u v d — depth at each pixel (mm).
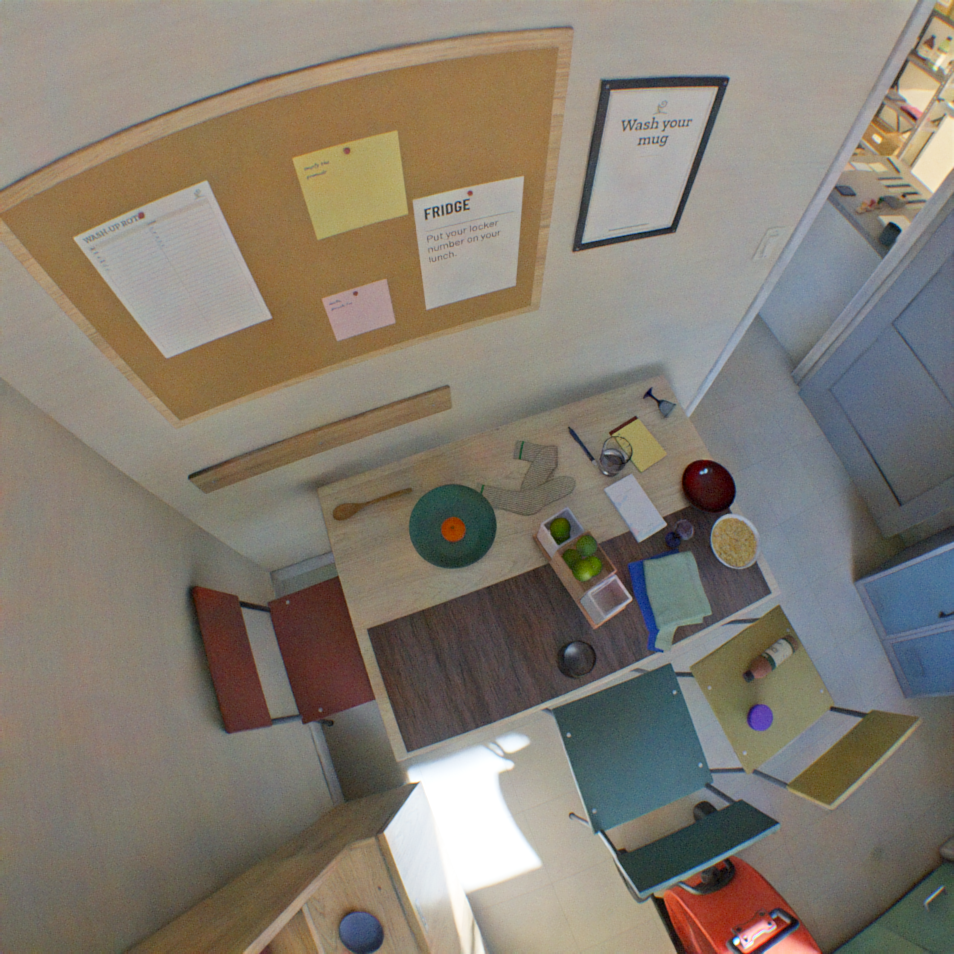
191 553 1274
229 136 523
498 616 1224
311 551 1877
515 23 526
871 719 1141
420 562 1282
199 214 600
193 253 649
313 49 479
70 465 825
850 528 2078
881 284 1689
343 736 1755
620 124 716
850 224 1787
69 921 420
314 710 1382
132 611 898
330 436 1222
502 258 908
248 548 1648
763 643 1451
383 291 878
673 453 1407
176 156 514
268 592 1813
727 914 1022
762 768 1677
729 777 1671
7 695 501
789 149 861
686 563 1259
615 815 1259
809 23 592
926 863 1437
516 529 1318
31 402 738
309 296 821
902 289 1566
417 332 1013
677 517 1326
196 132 499
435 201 742
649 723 1366
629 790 1288
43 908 396
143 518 1067
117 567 895
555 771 1707
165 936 510
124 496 1007
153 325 725
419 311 960
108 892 508
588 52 590
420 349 1089
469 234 829
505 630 1210
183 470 1125
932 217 1344
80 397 791
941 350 1499
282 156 580
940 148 2391
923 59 2077
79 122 426
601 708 1388
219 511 1360
